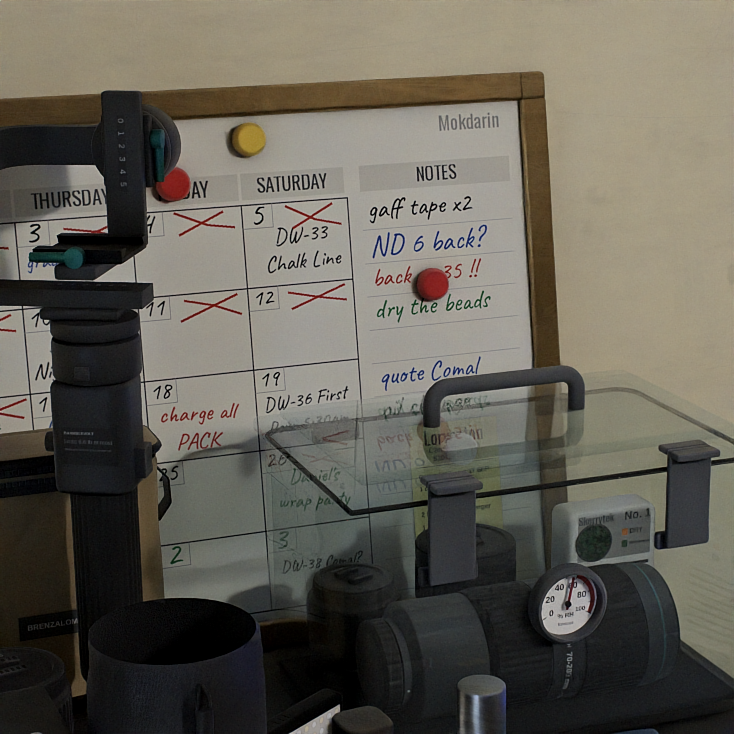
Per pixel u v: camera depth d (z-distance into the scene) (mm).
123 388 1096
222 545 1331
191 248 1304
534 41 1390
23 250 1262
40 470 1174
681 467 1160
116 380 1092
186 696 892
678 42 1436
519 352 1403
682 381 1515
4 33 1245
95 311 1086
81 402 1097
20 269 1262
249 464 1333
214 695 896
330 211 1339
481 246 1384
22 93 1260
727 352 1524
